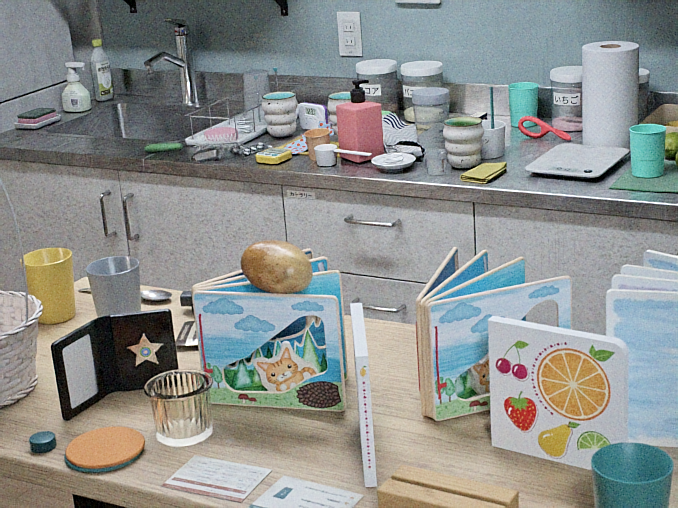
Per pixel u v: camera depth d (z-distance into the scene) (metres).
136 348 1.528
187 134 3.516
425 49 3.192
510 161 2.743
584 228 2.507
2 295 1.626
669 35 2.879
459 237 2.654
